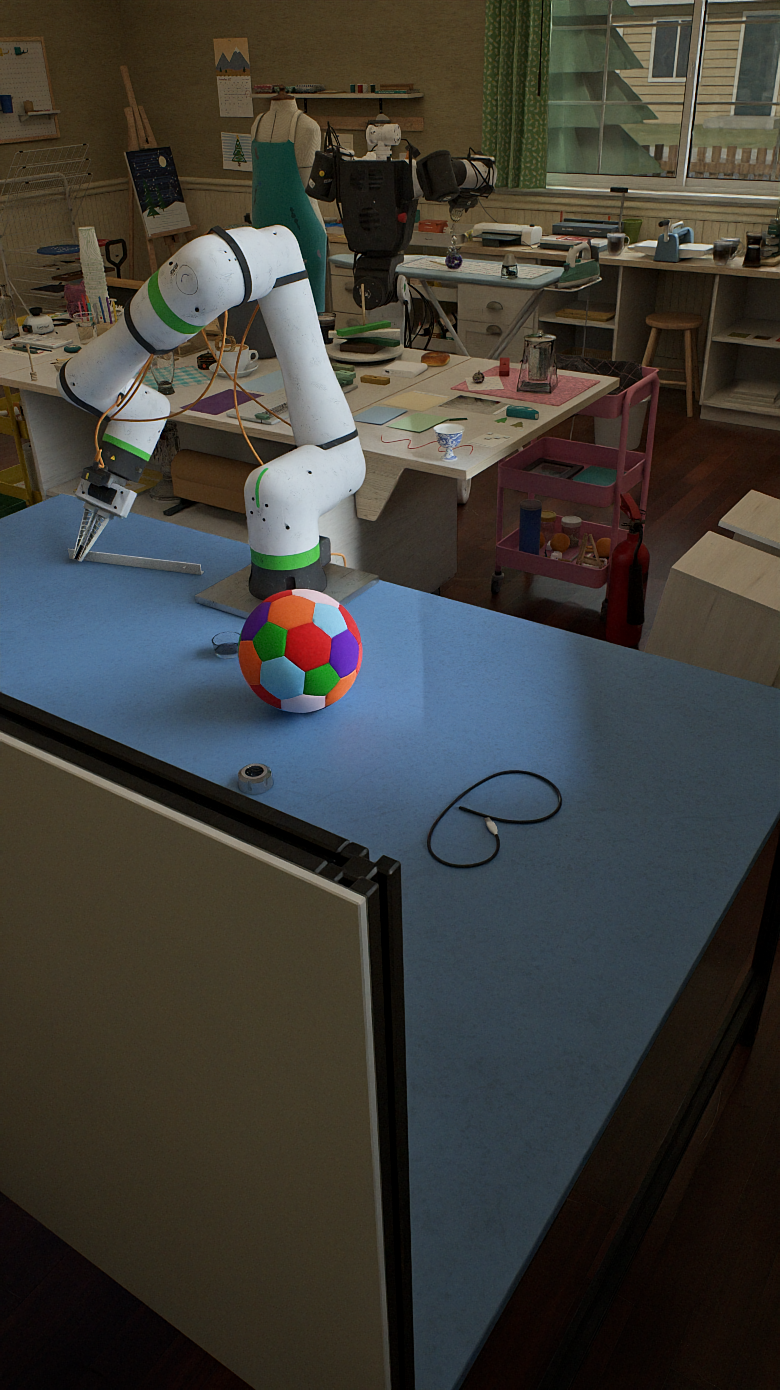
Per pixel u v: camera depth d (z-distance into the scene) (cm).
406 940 129.1
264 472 194.0
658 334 561.9
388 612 202.8
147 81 706.9
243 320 331.4
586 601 377.5
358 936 49.5
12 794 62.8
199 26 666.2
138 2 683.1
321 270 492.3
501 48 555.3
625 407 324.9
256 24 643.8
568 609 372.6
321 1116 59.3
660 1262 174.5
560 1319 167.1
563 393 298.9
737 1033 187.0
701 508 447.8
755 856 141.1
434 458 256.7
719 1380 159.0
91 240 369.2
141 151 683.4
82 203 709.8
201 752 164.4
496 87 572.1
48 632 199.4
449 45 584.6
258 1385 85.6
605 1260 153.1
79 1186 88.2
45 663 189.4
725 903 133.1
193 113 698.0
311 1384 78.8
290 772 159.3
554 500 459.7
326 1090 57.7
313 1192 64.2
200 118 696.7
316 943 51.7
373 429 276.8
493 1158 103.7
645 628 359.3
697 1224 179.8
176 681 182.9
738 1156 190.5
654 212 562.9
